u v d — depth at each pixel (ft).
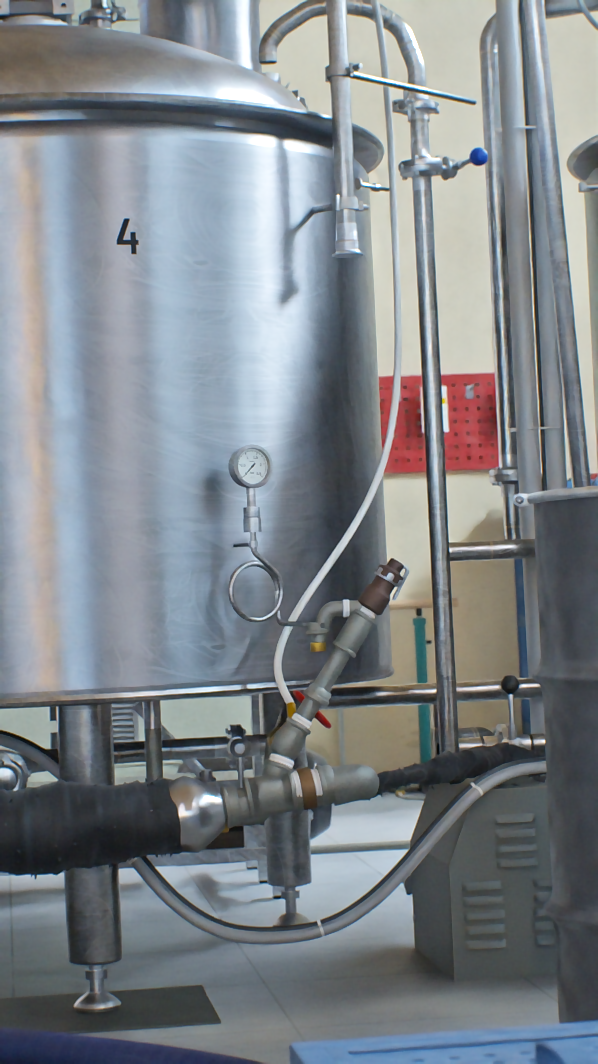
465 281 24.170
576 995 9.492
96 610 11.587
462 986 12.042
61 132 11.631
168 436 11.732
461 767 12.177
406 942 13.594
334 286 12.550
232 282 11.952
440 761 12.056
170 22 14.206
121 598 11.619
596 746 9.320
